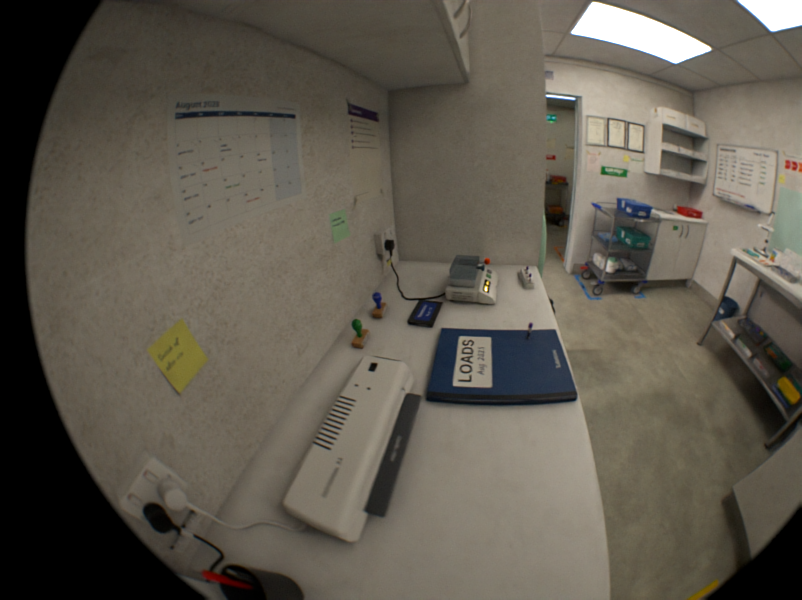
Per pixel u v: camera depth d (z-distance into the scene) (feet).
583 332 5.821
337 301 1.949
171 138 0.471
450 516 0.668
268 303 1.171
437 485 0.834
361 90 2.047
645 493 1.665
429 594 0.254
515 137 2.689
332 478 0.655
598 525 0.485
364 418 1.003
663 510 1.209
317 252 1.681
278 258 1.273
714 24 1.578
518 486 0.803
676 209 7.130
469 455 1.005
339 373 1.534
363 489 0.705
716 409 2.395
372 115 2.359
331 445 0.819
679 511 1.019
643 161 7.080
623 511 1.541
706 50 2.611
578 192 8.007
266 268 1.169
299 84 1.221
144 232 0.408
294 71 1.135
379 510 0.614
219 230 0.827
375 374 1.302
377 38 1.260
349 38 1.178
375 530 0.557
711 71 3.391
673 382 3.572
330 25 0.952
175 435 0.335
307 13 0.754
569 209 16.463
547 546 0.455
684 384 3.395
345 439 0.867
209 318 0.741
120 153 0.232
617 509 1.618
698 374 3.463
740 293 4.188
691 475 1.494
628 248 6.743
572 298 7.421
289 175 1.315
